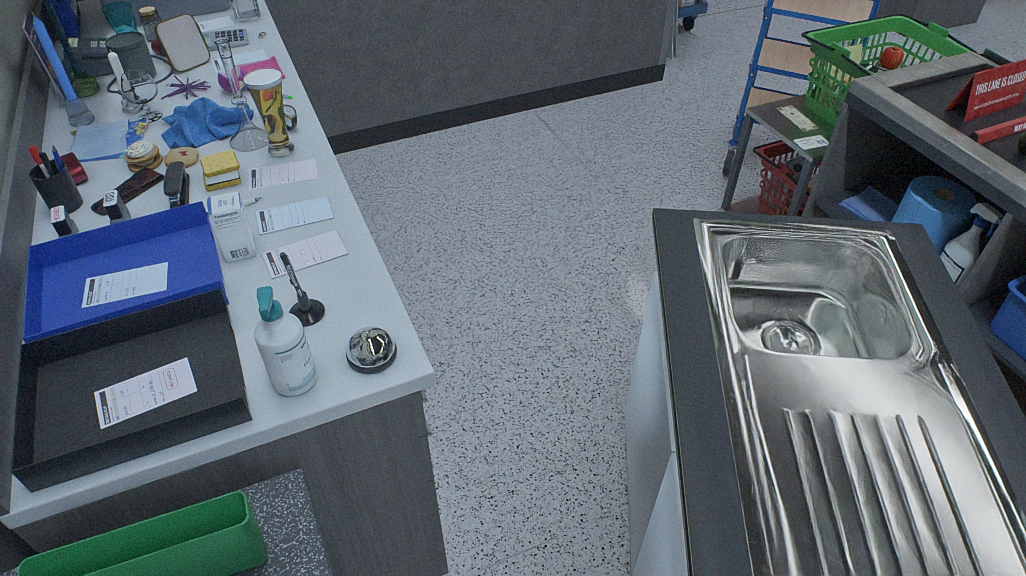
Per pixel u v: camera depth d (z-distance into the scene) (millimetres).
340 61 2909
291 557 915
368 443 1174
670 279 1342
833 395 1148
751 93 3135
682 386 1155
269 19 2108
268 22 2092
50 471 939
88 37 1911
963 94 1839
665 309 1284
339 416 1094
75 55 1789
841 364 1196
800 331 1456
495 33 3135
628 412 1946
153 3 2049
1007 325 1759
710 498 1006
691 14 4035
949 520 983
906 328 1270
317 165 1539
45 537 987
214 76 1840
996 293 1925
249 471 1088
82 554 803
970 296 1845
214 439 1023
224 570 875
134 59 1759
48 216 1402
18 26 1816
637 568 1593
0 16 1678
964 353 1211
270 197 1453
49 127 1655
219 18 2115
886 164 2291
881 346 1351
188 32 1842
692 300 1301
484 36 3122
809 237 1445
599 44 3418
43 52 1672
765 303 1512
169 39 1810
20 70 1729
